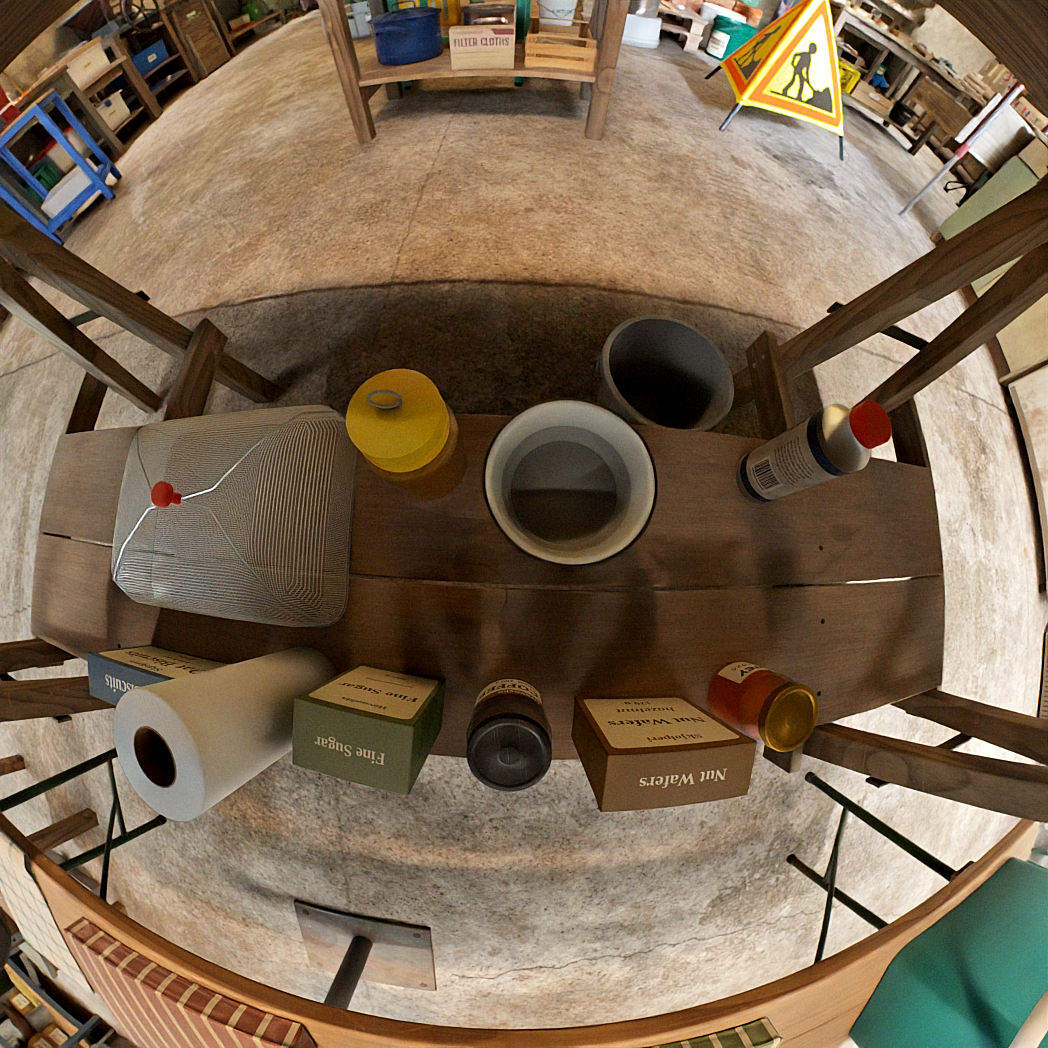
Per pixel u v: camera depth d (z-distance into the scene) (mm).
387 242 792
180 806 137
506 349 737
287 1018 115
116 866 416
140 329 382
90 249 816
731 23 1063
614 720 297
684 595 398
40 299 261
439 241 796
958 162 1460
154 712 149
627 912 520
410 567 390
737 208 900
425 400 281
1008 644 665
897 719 617
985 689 633
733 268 832
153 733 160
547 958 486
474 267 780
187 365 456
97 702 298
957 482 758
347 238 793
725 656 386
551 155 900
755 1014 132
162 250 794
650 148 947
